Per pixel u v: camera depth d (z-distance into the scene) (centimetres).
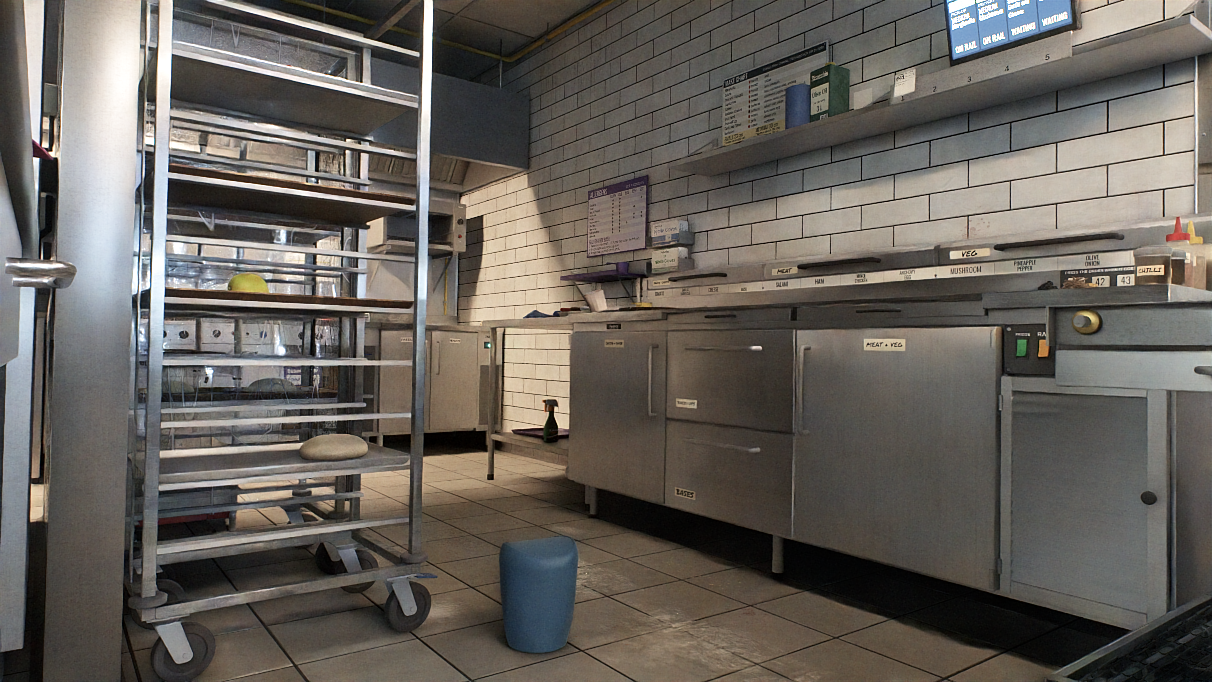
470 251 605.4
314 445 199.9
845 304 223.9
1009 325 186.8
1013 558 184.3
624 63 448.9
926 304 203.6
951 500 195.2
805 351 233.9
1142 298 161.7
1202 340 91.1
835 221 325.7
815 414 230.2
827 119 295.6
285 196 189.4
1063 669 105.0
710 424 268.8
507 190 559.3
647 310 294.5
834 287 275.9
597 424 320.3
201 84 188.0
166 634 163.2
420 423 197.0
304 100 198.9
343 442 201.8
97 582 150.8
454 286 618.9
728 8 380.8
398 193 591.5
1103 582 169.3
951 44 275.6
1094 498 170.7
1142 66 232.4
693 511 272.0
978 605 227.0
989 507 187.4
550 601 184.1
